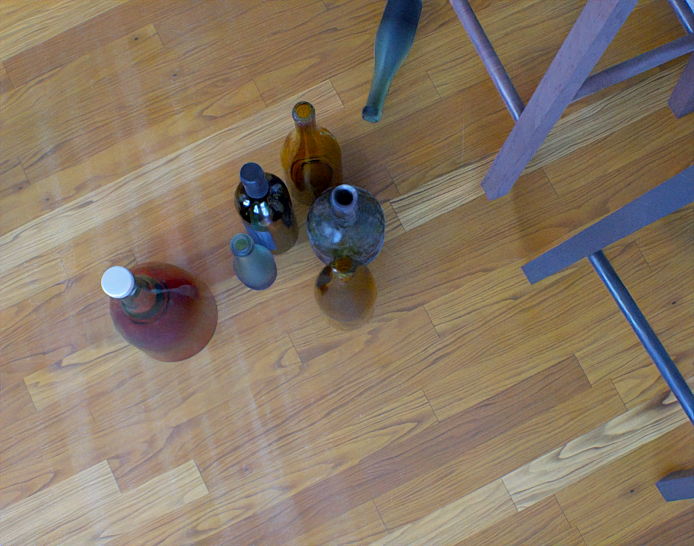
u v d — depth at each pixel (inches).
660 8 52.44
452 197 50.49
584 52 34.54
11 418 48.74
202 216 50.66
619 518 46.88
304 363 48.92
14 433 48.58
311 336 49.20
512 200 50.37
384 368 48.76
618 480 47.26
